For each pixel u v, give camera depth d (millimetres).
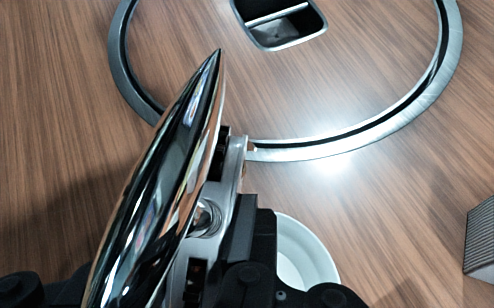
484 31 344
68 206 281
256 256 90
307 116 309
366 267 238
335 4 386
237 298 70
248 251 86
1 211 283
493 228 208
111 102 336
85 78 356
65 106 338
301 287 228
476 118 293
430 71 325
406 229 249
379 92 317
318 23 386
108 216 274
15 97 350
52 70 366
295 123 307
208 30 380
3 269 258
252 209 105
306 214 261
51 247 264
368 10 376
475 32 345
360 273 236
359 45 350
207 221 76
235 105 323
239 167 107
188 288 100
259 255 90
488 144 279
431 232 247
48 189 291
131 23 397
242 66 348
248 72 343
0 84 361
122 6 412
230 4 400
